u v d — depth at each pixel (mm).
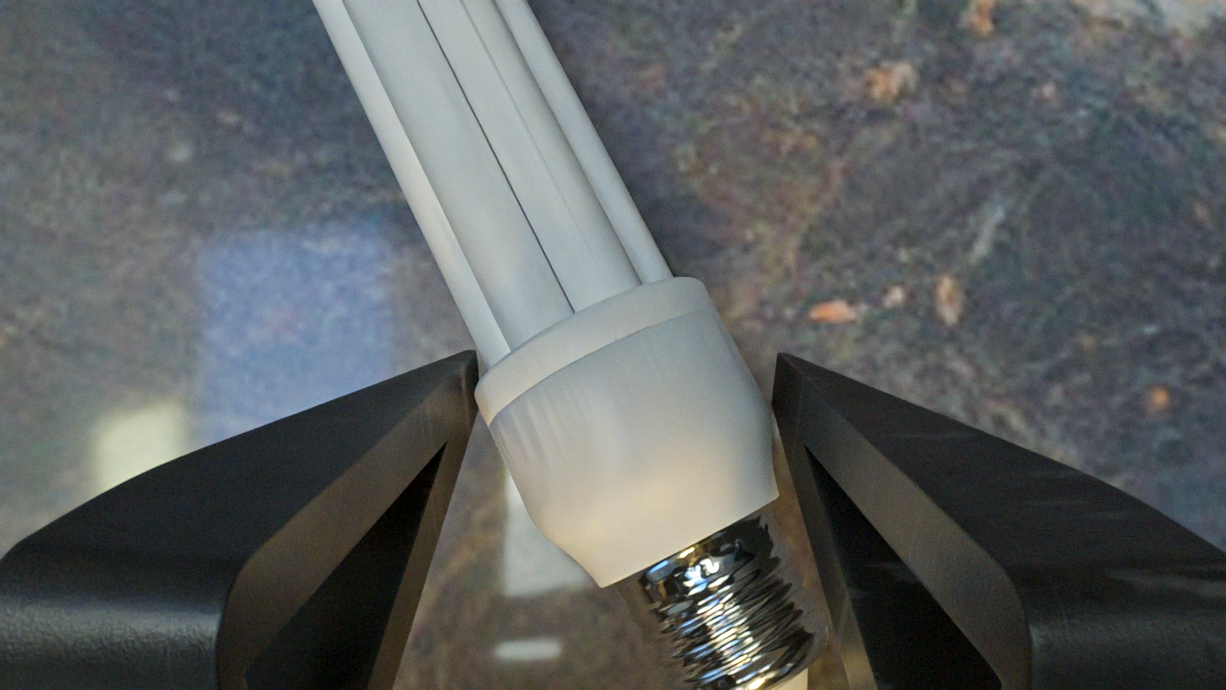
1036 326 166
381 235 169
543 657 157
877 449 101
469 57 140
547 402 125
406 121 140
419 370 130
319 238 168
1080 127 173
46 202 169
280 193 170
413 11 143
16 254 168
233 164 171
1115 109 173
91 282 167
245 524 80
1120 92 174
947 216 170
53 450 162
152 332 166
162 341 165
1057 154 172
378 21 141
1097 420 163
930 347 166
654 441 121
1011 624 73
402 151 148
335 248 168
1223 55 175
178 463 92
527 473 130
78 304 166
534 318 131
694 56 175
